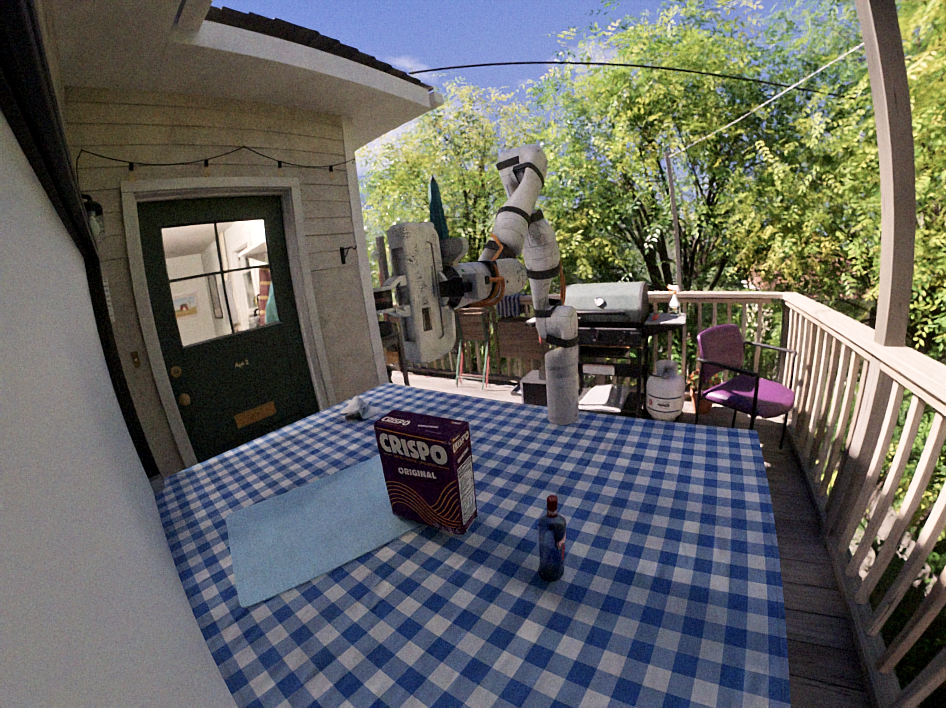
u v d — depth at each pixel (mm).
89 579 130
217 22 1072
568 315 869
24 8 80
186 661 212
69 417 226
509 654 339
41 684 52
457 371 4063
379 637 379
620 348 2579
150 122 1163
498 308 3694
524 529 572
